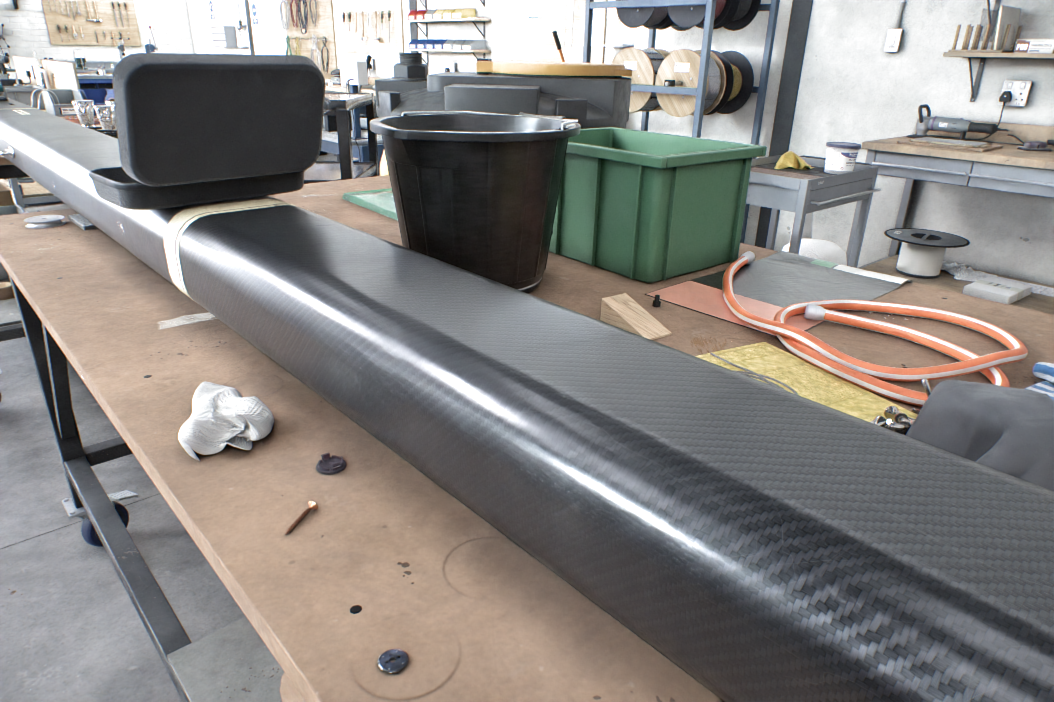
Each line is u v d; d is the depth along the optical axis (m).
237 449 0.696
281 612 0.497
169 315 1.036
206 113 0.949
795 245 2.678
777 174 2.862
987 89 3.775
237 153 1.013
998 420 0.563
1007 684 0.285
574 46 5.822
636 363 0.541
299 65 1.004
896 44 4.009
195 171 0.985
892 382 0.876
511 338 0.582
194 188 1.027
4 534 1.983
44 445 2.424
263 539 0.570
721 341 0.989
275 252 0.815
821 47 4.365
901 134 4.147
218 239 0.894
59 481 2.228
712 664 0.386
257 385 0.829
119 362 0.880
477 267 1.085
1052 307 3.418
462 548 0.565
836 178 2.721
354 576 0.533
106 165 1.358
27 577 1.826
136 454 0.715
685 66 4.336
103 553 1.919
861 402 0.814
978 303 1.171
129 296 1.109
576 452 0.450
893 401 0.827
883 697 0.312
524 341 0.577
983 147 3.403
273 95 1.000
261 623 0.494
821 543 0.351
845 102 4.339
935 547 0.344
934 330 1.049
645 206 1.187
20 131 1.902
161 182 0.961
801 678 0.342
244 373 0.858
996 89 3.745
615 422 0.456
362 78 4.321
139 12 11.598
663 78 4.476
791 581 0.346
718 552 0.373
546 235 1.136
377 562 0.548
